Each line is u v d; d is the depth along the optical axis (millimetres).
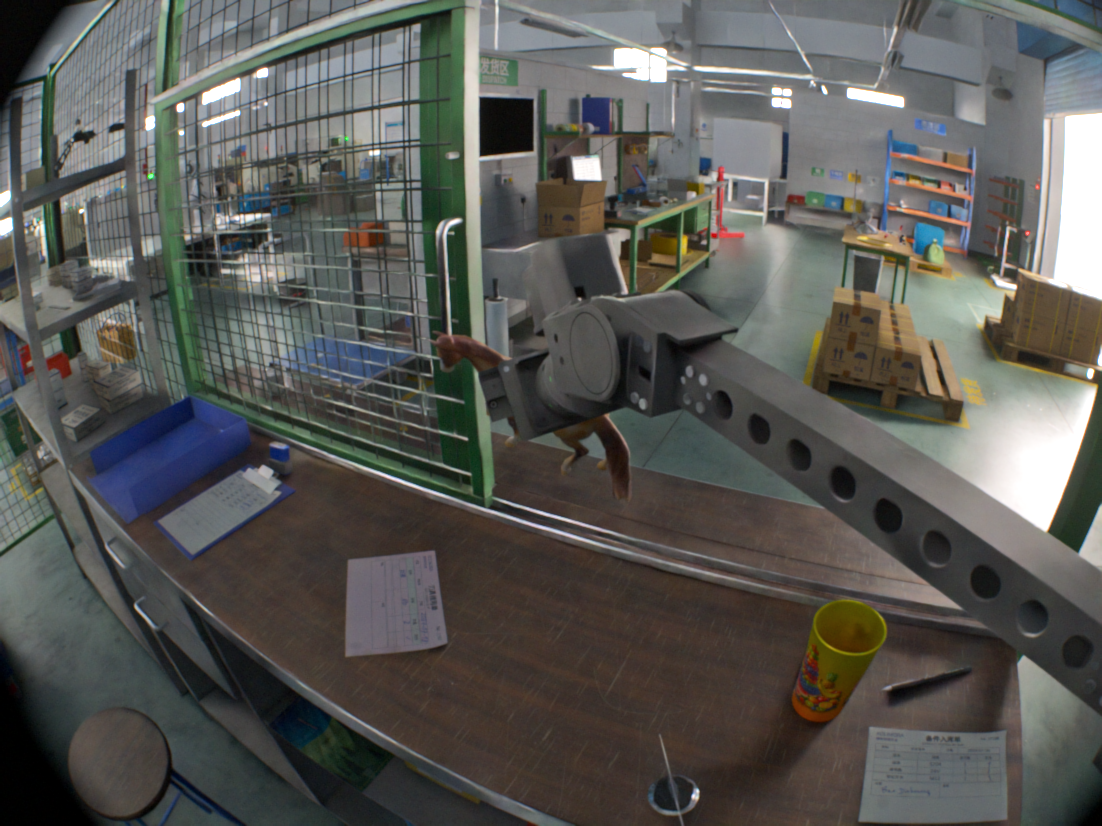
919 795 437
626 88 5455
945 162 8237
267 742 1243
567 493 980
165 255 1156
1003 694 532
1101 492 524
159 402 1348
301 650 638
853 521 240
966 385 3699
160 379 1308
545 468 1048
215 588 713
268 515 885
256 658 638
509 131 3740
